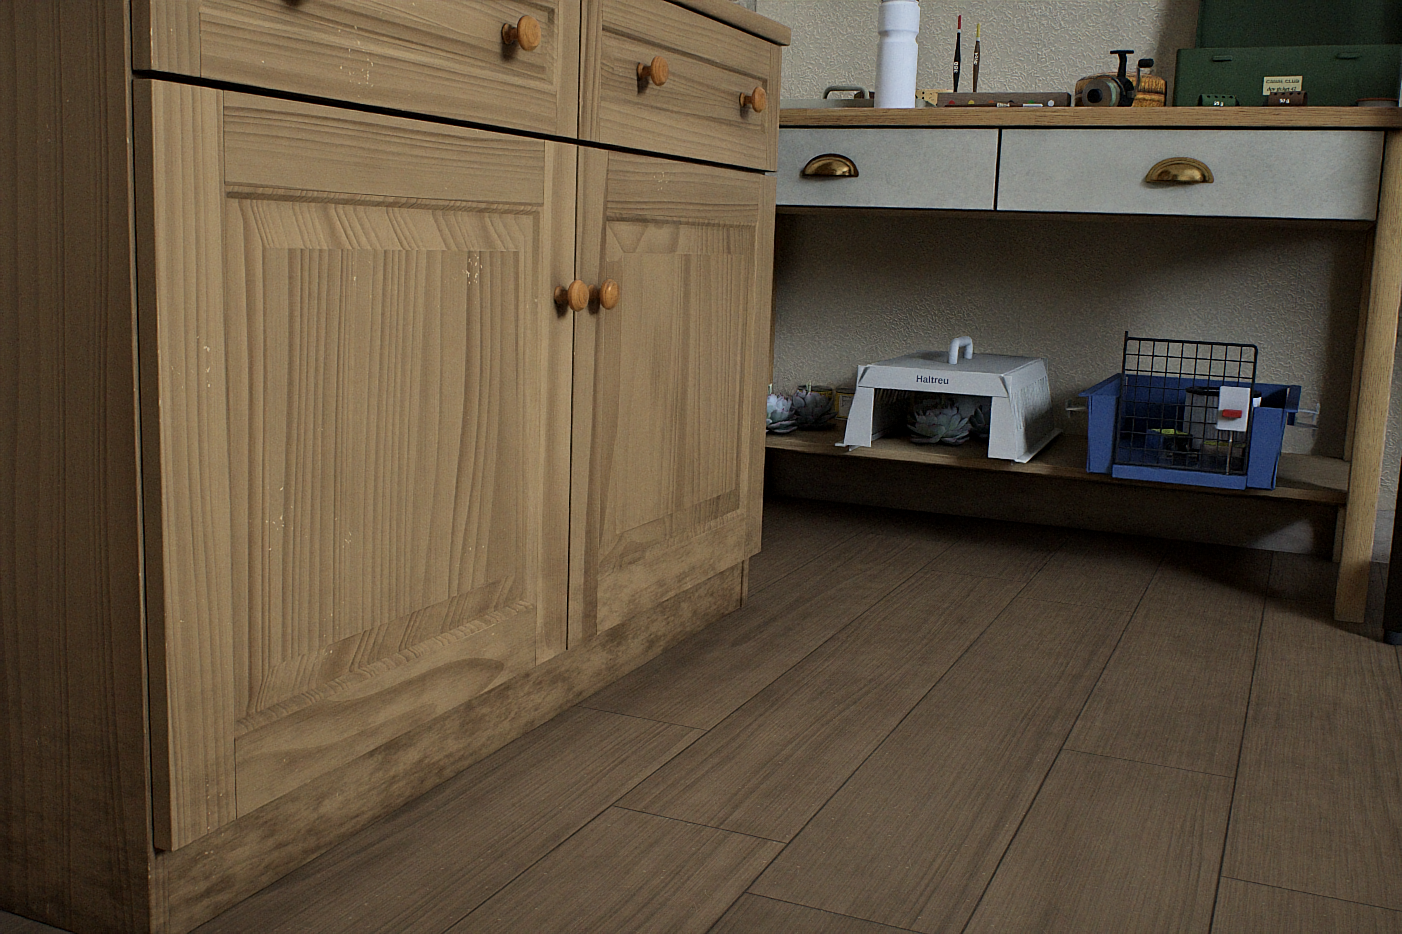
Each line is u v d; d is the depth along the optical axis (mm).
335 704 1227
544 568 1548
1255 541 2767
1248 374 2746
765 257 2072
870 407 2491
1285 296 2701
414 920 1154
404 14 1224
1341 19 2546
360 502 1234
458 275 1341
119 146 984
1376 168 2107
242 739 1120
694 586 2006
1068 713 1734
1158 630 2134
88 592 1054
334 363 1183
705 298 1887
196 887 1121
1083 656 1982
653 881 1241
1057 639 2065
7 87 1021
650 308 1734
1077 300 2861
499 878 1236
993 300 2931
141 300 999
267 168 1084
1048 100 2506
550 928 1149
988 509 2978
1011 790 1479
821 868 1278
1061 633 2099
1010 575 2464
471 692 1433
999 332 2934
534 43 1365
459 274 1342
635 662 1847
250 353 1093
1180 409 2720
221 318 1054
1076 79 2805
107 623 1050
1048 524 2930
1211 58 2409
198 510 1051
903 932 1163
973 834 1364
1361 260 2638
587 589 1648
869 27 2961
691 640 1995
